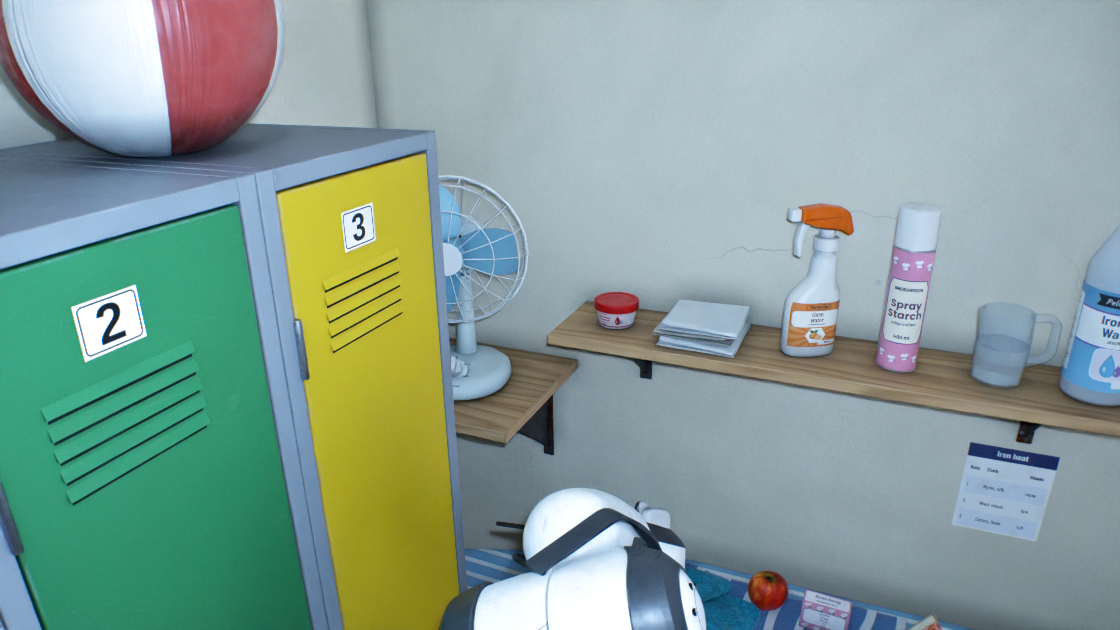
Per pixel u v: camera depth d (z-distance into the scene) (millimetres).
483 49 1278
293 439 700
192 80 625
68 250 481
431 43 1314
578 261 1341
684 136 1189
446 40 1300
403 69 1354
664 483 1426
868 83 1056
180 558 592
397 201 803
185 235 558
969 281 1089
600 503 671
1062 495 1133
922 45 1012
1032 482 1145
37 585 480
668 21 1139
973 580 1239
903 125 1056
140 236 522
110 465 522
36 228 453
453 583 1044
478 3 1253
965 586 1248
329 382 739
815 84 1085
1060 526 1150
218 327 599
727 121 1154
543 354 1431
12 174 638
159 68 604
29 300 454
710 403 1330
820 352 1115
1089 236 1005
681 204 1229
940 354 1121
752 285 1226
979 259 1073
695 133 1181
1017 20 956
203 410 596
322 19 1241
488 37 1267
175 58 607
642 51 1171
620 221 1283
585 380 1420
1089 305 938
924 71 1022
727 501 1383
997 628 1250
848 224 1059
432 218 872
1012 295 1071
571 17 1198
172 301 555
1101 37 924
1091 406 958
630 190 1257
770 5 1074
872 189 1102
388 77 1372
